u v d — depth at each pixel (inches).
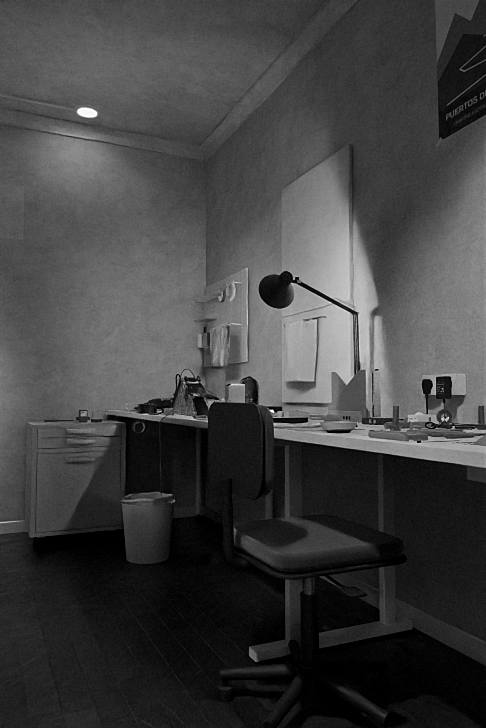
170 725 58.14
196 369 161.78
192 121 148.36
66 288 148.22
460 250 76.64
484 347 72.62
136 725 58.14
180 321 160.50
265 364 128.53
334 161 103.28
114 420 151.68
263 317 129.98
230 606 91.03
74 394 147.79
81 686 65.95
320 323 106.34
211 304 157.53
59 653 74.40
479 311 73.48
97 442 127.51
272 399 125.07
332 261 103.15
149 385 156.00
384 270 91.09
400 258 87.66
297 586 74.53
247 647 76.18
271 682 66.87
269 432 53.77
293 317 115.64
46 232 146.83
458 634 75.10
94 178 152.52
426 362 82.03
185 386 108.09
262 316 130.45
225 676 62.98
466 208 75.85
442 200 79.87
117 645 76.79
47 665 71.08
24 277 144.14
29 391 143.35
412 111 85.93
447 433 49.18
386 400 89.92
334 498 102.44
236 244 144.83
